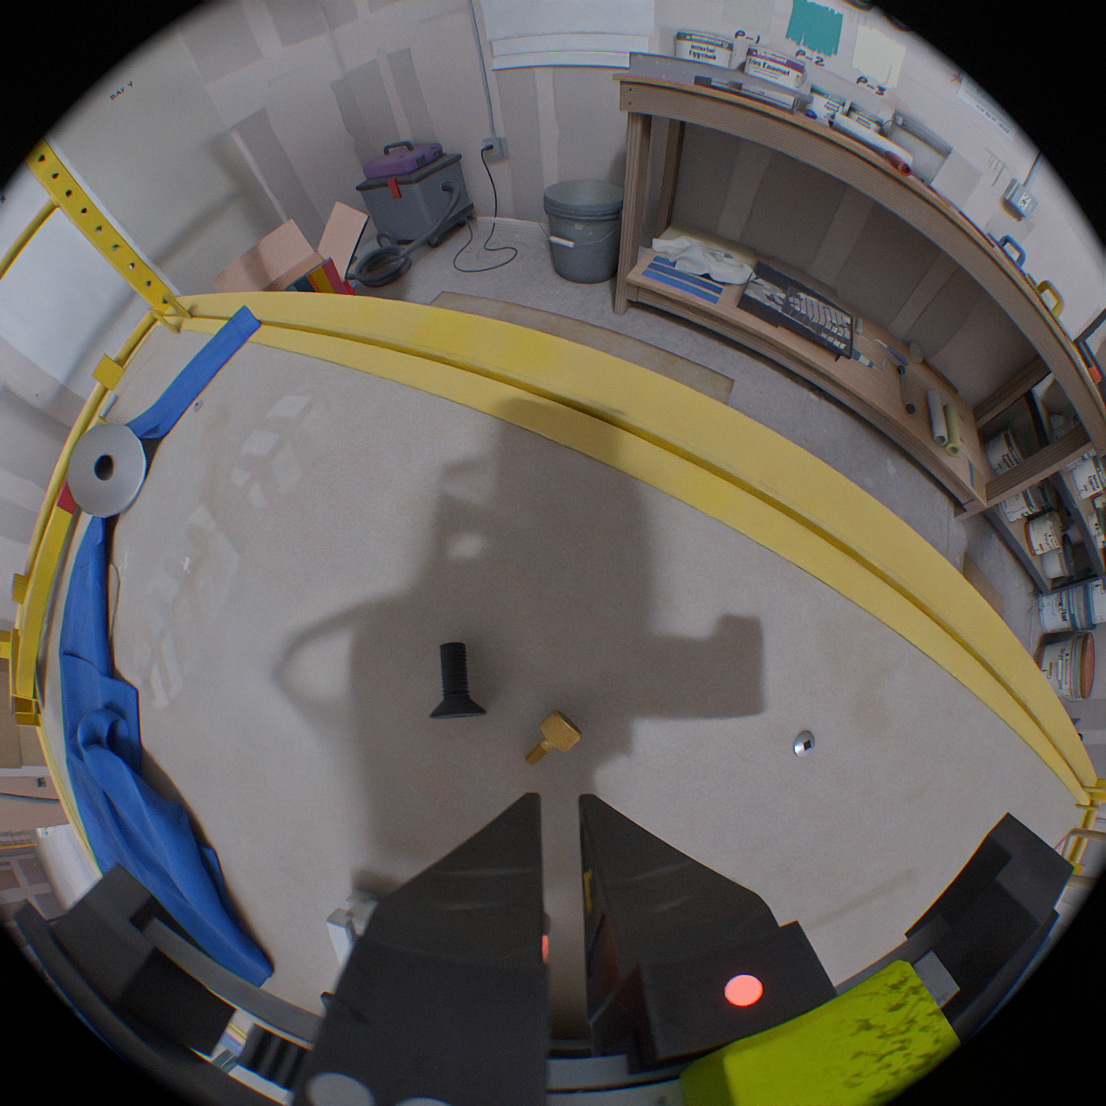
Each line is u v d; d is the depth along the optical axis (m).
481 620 0.142
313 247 1.229
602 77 0.504
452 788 0.126
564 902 0.109
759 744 0.119
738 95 0.261
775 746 0.118
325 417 0.176
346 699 0.138
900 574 0.126
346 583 0.151
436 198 1.105
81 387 0.556
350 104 0.686
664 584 0.139
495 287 1.225
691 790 0.118
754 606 0.133
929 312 0.633
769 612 0.132
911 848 0.086
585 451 0.155
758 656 0.128
